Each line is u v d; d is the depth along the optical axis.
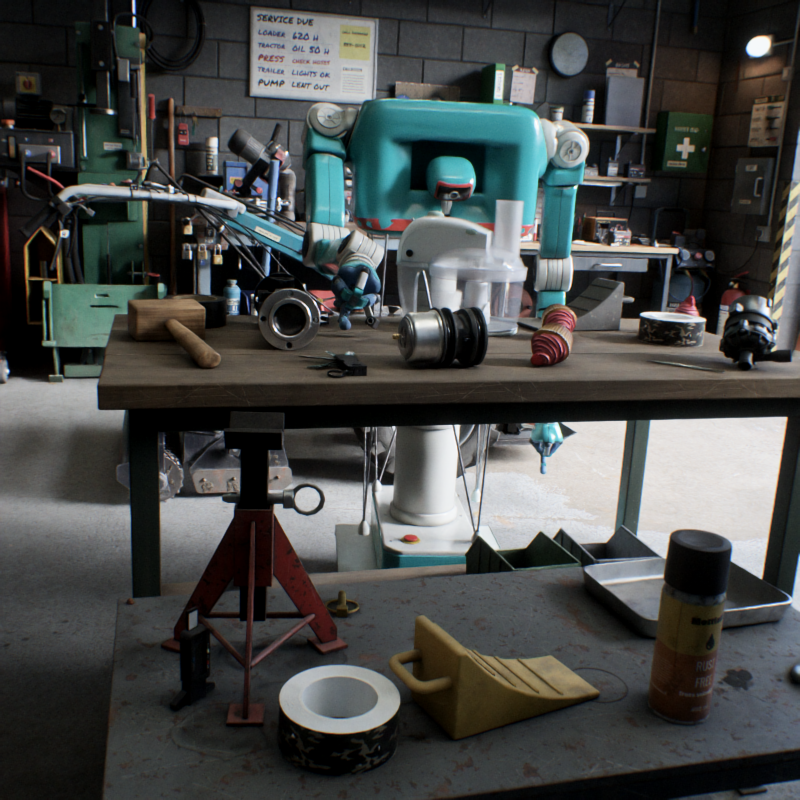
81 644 2.069
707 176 5.941
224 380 1.209
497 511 3.056
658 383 1.367
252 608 0.954
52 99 4.840
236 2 4.958
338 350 1.465
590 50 5.538
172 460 2.945
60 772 1.626
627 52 5.602
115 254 4.594
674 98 5.757
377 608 1.187
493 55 5.392
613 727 0.947
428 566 2.005
